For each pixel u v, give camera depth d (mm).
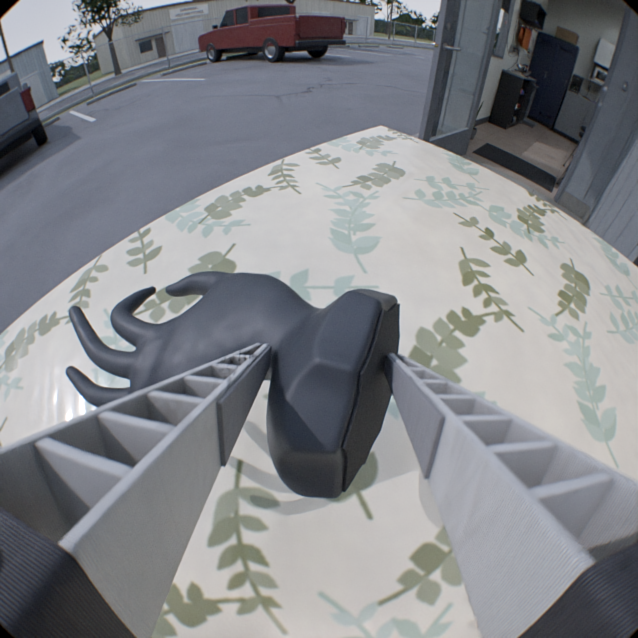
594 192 1729
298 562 148
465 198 383
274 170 415
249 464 185
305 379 75
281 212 347
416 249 311
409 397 68
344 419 72
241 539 155
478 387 217
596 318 260
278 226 330
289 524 162
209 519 161
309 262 295
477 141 2749
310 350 79
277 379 83
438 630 116
